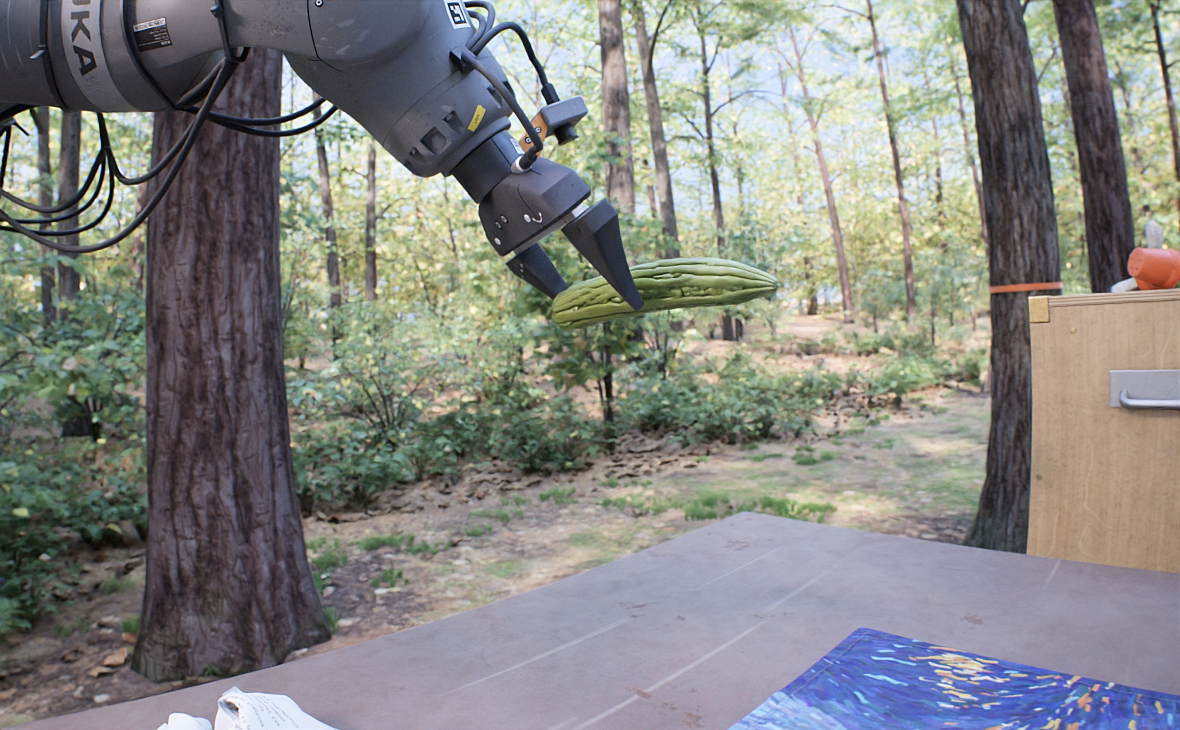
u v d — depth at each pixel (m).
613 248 0.395
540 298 6.106
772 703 0.341
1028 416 2.266
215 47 0.341
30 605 2.160
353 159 24.440
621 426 6.173
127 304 6.884
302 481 4.162
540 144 0.367
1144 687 0.271
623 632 0.464
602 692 0.377
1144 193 25.577
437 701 0.373
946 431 5.569
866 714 0.314
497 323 11.874
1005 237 2.313
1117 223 4.114
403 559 3.161
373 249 24.550
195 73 0.384
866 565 0.544
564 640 0.457
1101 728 0.248
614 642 0.448
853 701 0.330
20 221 0.542
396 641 0.462
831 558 0.574
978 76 2.324
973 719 0.288
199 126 0.364
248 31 0.330
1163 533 0.507
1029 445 2.266
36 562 2.323
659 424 6.964
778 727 0.317
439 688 0.390
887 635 0.404
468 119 0.392
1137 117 21.664
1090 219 4.313
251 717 0.278
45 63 0.341
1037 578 0.449
